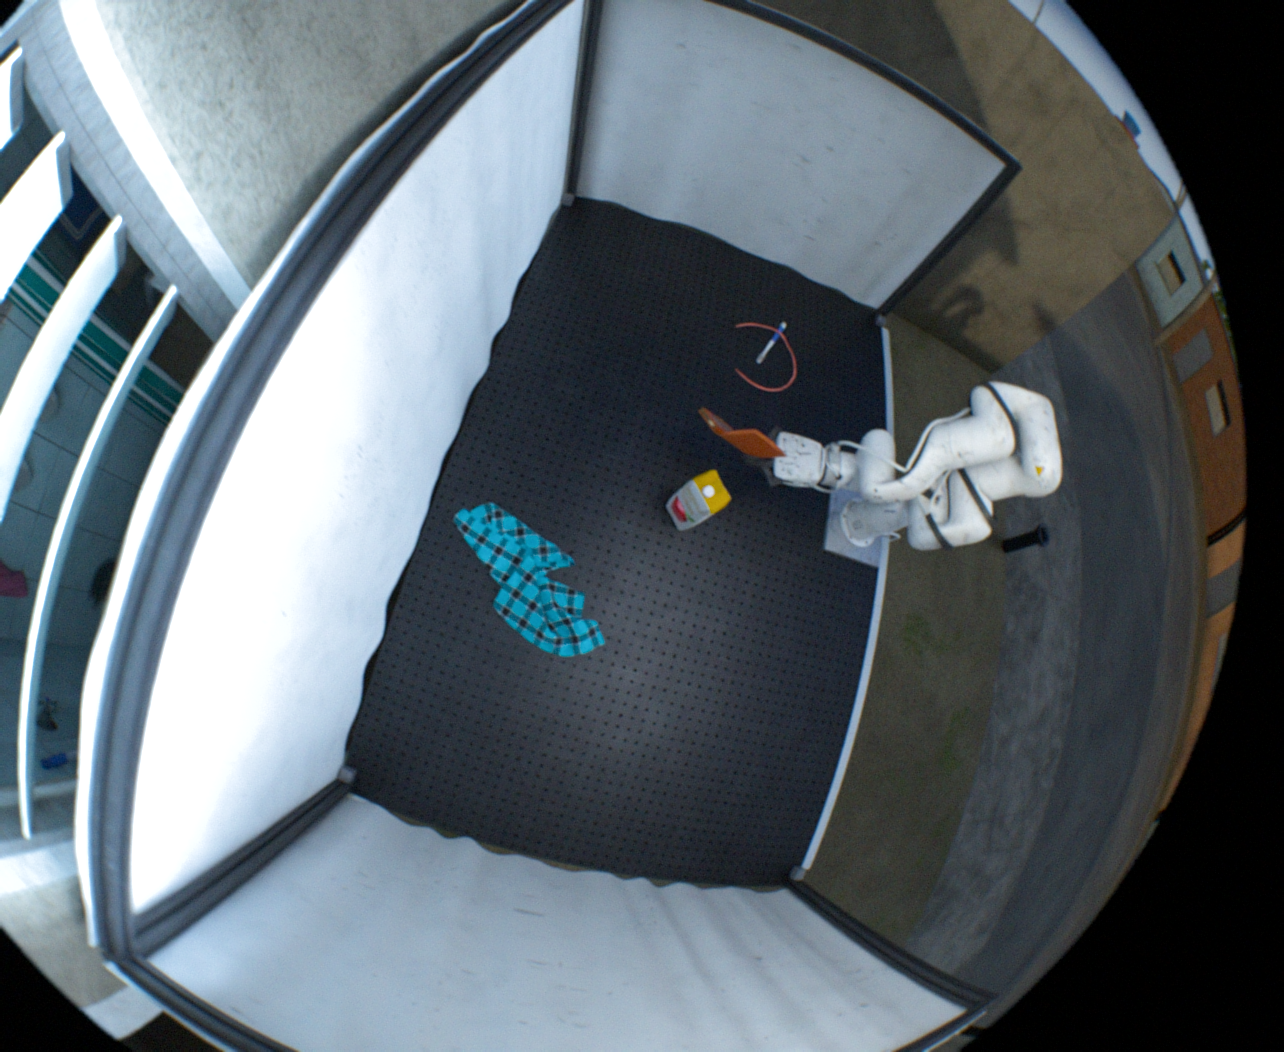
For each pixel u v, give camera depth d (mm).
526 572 1011
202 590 350
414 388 769
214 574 368
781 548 1073
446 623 993
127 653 235
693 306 1259
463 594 1003
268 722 519
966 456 622
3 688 528
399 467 791
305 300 334
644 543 1056
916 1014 204
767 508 1096
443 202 599
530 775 894
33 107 746
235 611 408
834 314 1301
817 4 1060
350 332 492
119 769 203
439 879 648
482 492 1071
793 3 1107
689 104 953
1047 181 1086
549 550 1031
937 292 2126
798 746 926
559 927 580
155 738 293
